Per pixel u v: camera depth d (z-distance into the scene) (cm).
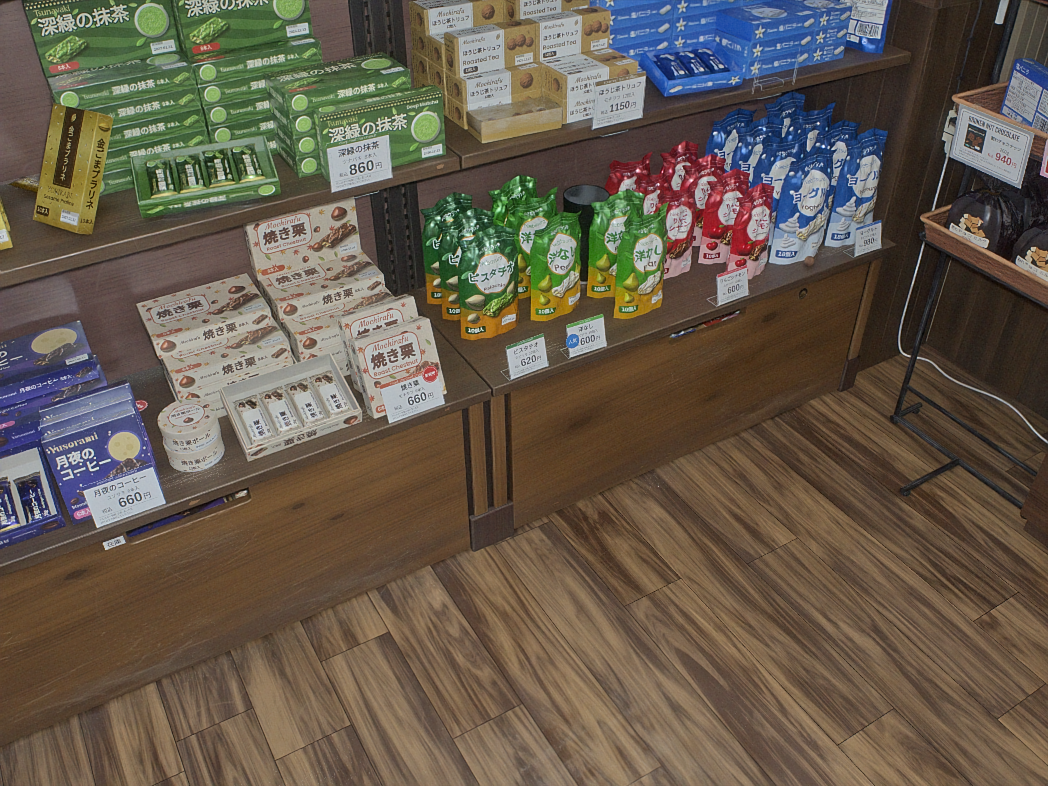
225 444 168.6
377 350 169.5
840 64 197.7
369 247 199.3
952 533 212.3
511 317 195.5
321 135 147.1
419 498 191.2
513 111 170.3
